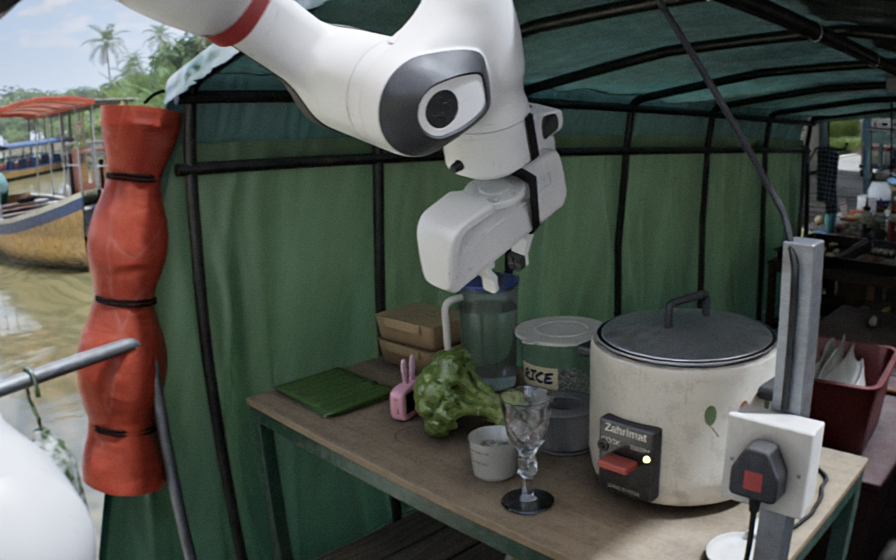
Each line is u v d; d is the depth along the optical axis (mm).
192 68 1158
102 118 1243
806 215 3465
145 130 1251
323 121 687
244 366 1565
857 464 1012
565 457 1123
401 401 1262
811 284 609
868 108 2894
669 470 912
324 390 1406
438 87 600
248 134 1458
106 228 1270
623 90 2121
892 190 4088
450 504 1006
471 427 1247
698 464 901
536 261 2153
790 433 606
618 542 885
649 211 2554
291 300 1600
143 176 1281
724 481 662
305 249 1598
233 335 1558
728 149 2771
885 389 1621
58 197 11414
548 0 1109
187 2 447
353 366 1564
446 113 616
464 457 1139
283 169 1522
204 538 1548
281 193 1533
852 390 1466
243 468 1671
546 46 1422
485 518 961
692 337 939
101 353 1224
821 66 1795
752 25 1238
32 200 11802
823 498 932
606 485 959
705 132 2739
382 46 620
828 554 1061
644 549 865
